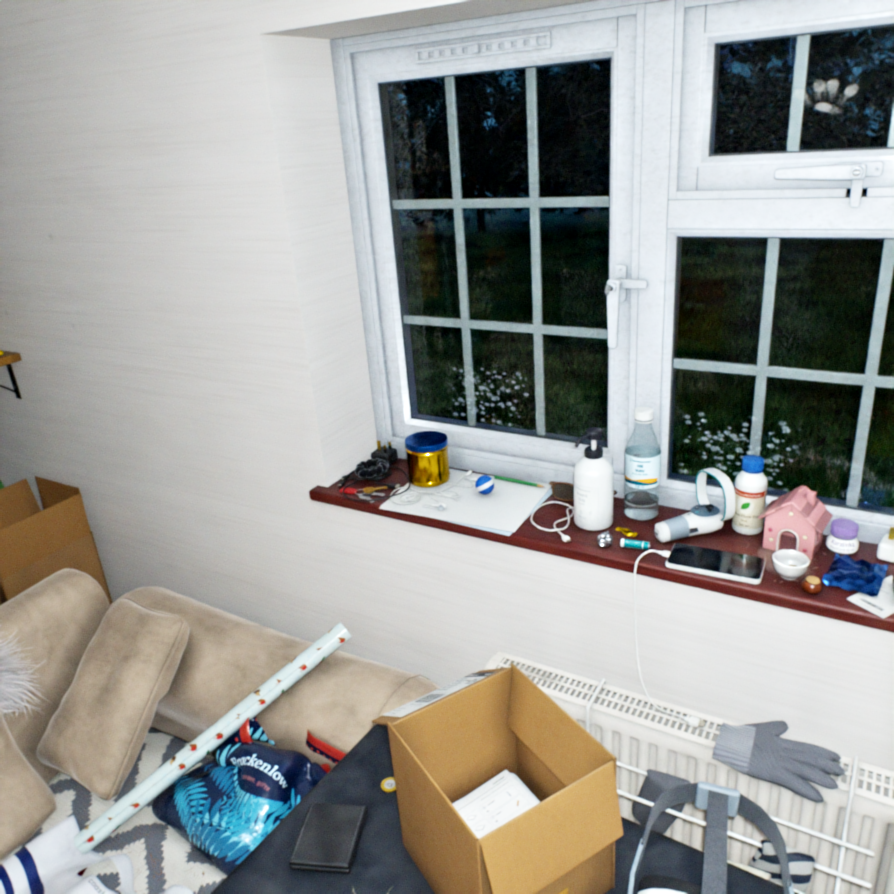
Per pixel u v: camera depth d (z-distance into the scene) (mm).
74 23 1532
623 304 1387
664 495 1474
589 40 1250
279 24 1297
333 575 1765
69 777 1655
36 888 1385
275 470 1730
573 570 1413
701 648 1336
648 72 1212
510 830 887
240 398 1699
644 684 1428
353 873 1096
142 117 1534
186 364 1749
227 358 1672
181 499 1956
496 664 1486
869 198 1126
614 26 1223
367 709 1516
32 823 1513
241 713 1559
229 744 1554
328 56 1479
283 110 1397
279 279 1511
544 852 914
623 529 1400
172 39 1423
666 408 1417
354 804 1208
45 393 2093
